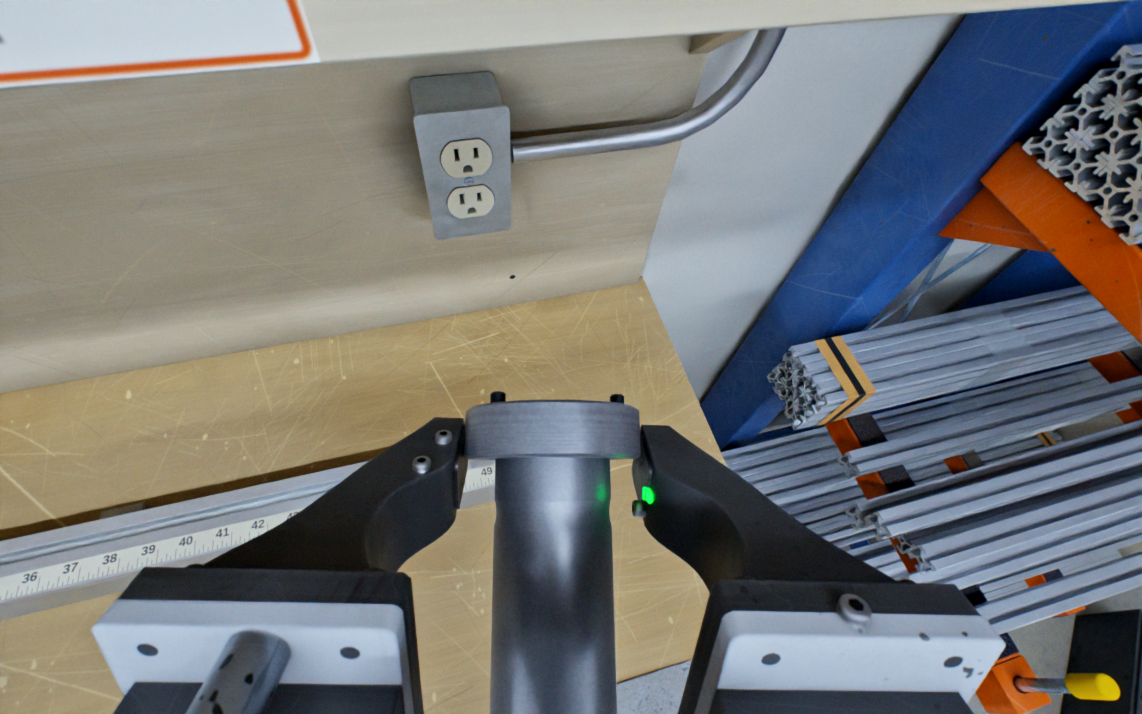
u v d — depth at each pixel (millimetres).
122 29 53
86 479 455
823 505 1250
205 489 457
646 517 140
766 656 80
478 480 431
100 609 404
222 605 77
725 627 80
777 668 81
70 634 394
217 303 466
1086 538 560
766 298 754
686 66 388
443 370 535
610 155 440
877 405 635
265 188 383
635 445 135
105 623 73
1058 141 371
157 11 53
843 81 457
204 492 456
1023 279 828
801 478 905
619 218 509
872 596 85
